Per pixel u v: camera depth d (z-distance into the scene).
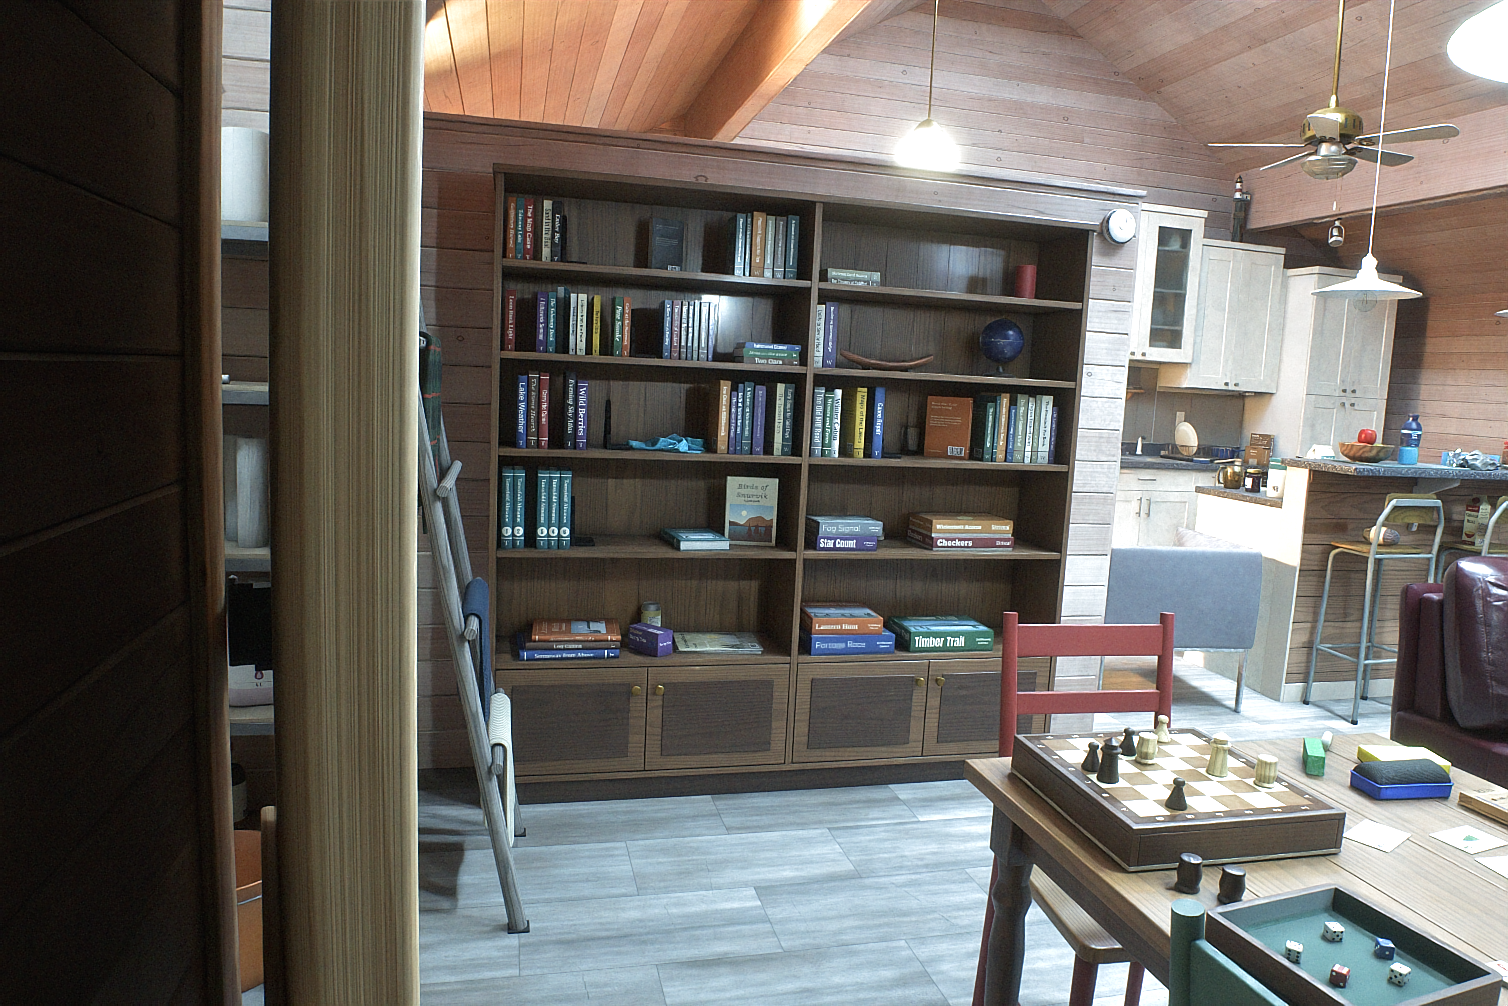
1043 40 6.712
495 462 2.811
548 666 2.932
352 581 0.171
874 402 3.122
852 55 6.403
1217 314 6.948
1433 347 7.149
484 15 2.774
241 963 1.983
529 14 2.955
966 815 3.069
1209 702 4.333
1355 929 1.081
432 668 3.169
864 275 3.072
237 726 2.167
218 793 0.986
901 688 3.222
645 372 3.195
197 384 0.915
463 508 3.126
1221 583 4.084
